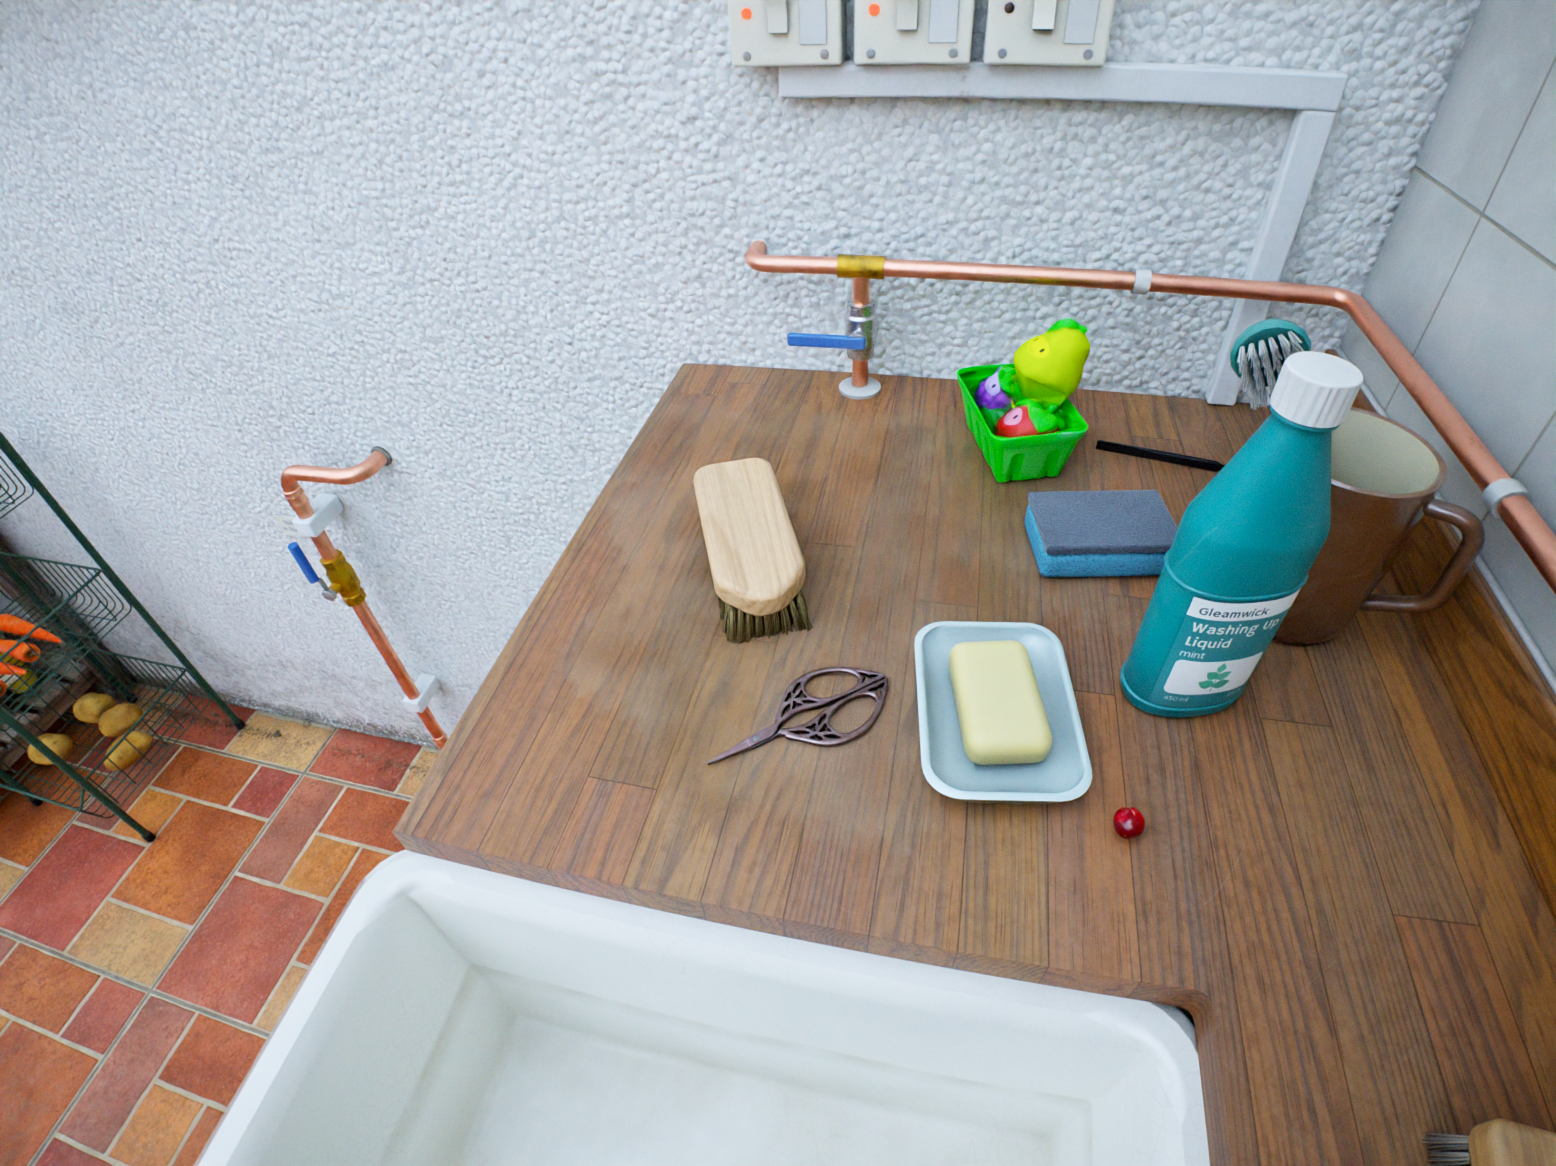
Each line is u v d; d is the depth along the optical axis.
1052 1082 0.392
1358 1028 0.305
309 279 0.822
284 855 1.368
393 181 0.721
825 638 0.495
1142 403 0.682
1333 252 0.579
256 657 1.470
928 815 0.399
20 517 1.334
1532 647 0.374
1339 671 0.448
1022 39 0.510
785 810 0.406
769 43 0.548
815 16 0.528
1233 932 0.341
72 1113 1.045
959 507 0.586
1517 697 0.372
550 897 0.401
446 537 1.074
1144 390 0.699
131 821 1.352
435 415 0.920
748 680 0.473
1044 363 0.564
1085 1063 0.362
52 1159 0.999
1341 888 0.351
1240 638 0.381
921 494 0.600
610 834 0.401
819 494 0.608
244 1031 1.138
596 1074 0.522
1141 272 0.590
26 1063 1.098
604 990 0.452
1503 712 0.381
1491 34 0.437
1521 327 0.405
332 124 0.692
